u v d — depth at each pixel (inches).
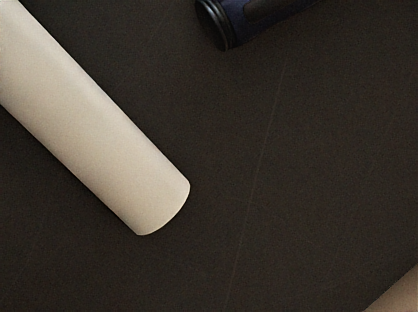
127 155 5.10
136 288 6.12
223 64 5.75
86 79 5.00
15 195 5.54
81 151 4.98
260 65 5.86
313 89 6.08
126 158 5.09
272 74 5.92
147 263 6.08
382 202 6.68
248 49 5.78
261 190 6.22
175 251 6.13
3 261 5.67
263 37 5.79
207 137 5.90
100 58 5.42
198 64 5.69
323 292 6.78
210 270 6.30
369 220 6.69
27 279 5.78
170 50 5.58
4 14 4.58
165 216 5.31
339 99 6.19
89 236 5.84
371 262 6.85
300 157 6.25
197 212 6.09
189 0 5.51
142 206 5.24
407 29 6.20
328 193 6.45
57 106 4.81
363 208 6.63
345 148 6.36
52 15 5.22
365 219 6.67
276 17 5.26
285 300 6.66
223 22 5.11
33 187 5.56
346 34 6.02
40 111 4.80
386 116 6.40
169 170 5.37
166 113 5.73
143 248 6.03
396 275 7.00
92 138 4.96
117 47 5.44
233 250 6.32
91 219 5.80
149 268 6.10
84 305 6.01
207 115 5.84
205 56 5.68
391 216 6.76
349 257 6.75
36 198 5.60
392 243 6.86
